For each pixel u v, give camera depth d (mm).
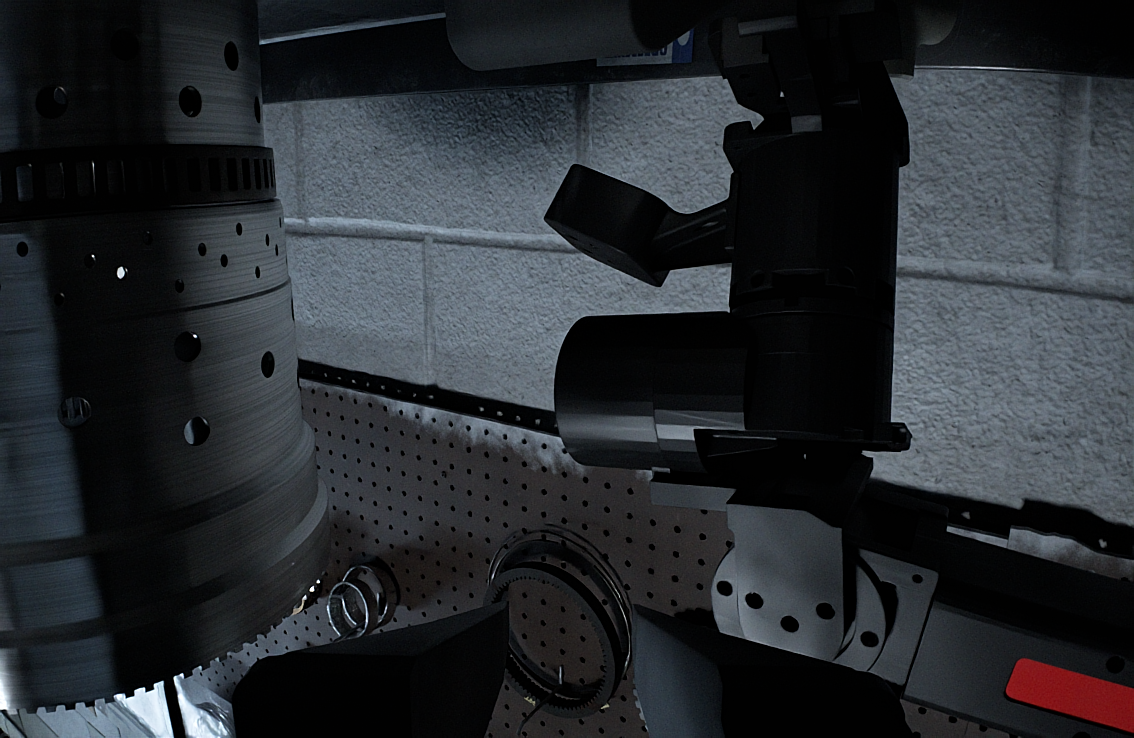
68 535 317
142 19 304
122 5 295
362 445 971
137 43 306
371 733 125
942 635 256
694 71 658
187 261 335
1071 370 559
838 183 266
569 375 297
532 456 822
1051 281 559
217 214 346
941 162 582
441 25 792
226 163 352
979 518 619
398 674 124
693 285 713
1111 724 235
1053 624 240
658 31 400
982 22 531
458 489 894
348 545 1028
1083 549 550
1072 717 241
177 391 338
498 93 787
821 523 255
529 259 808
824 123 292
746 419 265
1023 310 570
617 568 791
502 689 922
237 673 1266
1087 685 237
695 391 271
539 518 835
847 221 264
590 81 714
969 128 565
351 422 973
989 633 249
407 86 833
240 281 364
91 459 316
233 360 363
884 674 271
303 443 438
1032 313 567
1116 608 245
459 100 815
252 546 379
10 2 267
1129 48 479
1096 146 517
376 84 857
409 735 125
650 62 677
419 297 905
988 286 581
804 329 260
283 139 977
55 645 312
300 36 905
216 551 360
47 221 290
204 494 357
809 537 258
